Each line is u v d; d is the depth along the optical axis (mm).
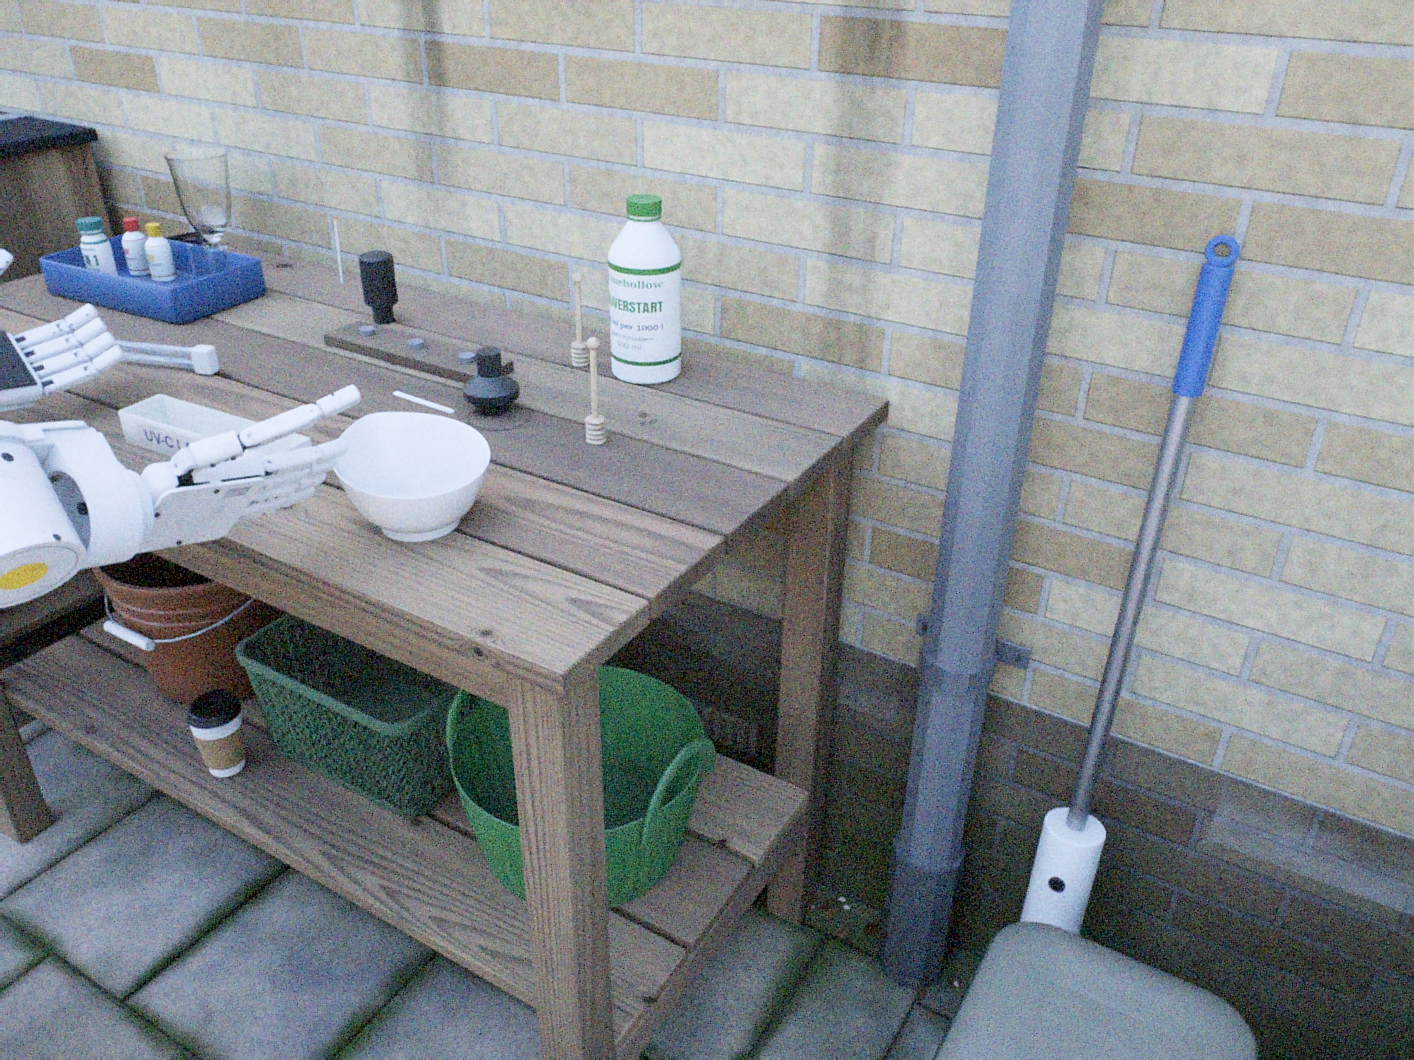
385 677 1672
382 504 929
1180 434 1094
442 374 1295
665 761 1459
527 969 1241
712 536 993
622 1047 1184
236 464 821
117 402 1225
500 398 1185
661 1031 1472
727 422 1202
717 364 1345
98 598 2328
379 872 1359
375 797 1447
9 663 2133
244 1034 1460
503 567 944
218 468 808
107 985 1521
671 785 1451
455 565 946
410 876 1354
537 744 921
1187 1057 1009
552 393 1262
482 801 1400
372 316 1481
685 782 1413
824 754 1504
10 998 1501
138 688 1658
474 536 993
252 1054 1436
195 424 1148
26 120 1850
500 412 1206
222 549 992
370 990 1519
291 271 1634
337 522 1005
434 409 1220
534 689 892
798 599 1363
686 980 1289
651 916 1307
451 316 1478
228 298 1483
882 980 1545
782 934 1610
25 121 1842
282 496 901
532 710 905
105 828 1773
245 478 835
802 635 1384
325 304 1519
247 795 1469
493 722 1422
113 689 1655
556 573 937
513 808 1444
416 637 964
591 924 1040
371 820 1433
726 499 1053
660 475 1093
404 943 1587
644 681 1451
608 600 903
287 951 1573
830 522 1292
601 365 1337
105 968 1544
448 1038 1459
